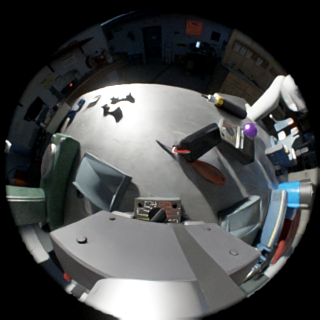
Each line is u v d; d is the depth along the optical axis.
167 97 0.171
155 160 0.133
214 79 0.864
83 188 0.092
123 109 0.164
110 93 0.192
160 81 1.588
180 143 0.098
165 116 0.154
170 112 0.157
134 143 0.141
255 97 0.471
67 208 0.111
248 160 0.107
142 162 0.132
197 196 0.118
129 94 0.168
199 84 1.578
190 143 0.086
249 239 0.085
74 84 0.310
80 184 0.092
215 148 0.136
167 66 2.047
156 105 0.163
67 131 0.165
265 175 0.119
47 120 0.119
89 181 0.095
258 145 0.139
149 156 0.135
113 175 0.099
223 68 0.492
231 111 0.147
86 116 0.171
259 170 0.123
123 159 0.134
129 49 1.416
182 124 0.149
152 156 0.134
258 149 0.136
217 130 0.094
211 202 0.115
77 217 0.108
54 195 0.085
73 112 0.171
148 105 0.164
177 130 0.145
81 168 0.097
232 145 0.111
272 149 0.105
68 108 0.177
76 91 0.344
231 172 0.125
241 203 0.097
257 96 0.434
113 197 0.094
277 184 0.108
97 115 0.166
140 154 0.136
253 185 0.116
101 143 0.144
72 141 0.119
